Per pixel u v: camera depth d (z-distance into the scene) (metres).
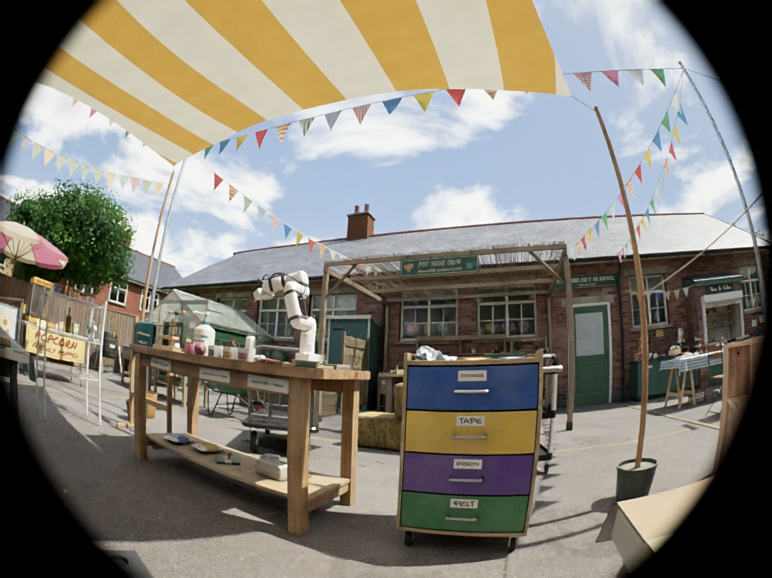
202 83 1.908
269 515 1.405
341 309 8.576
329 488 1.526
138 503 1.092
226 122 2.474
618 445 2.431
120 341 6.906
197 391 2.344
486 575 0.871
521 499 1.074
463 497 1.160
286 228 5.499
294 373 1.402
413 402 1.346
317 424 2.953
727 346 0.867
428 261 4.923
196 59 1.663
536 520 1.309
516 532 1.035
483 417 1.231
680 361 3.425
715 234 5.956
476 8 1.385
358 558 1.061
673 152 2.737
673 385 4.759
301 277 2.058
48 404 2.006
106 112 2.063
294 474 1.316
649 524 0.084
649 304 5.927
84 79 1.563
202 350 1.735
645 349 1.451
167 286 10.872
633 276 6.224
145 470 1.554
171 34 1.404
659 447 1.969
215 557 0.869
